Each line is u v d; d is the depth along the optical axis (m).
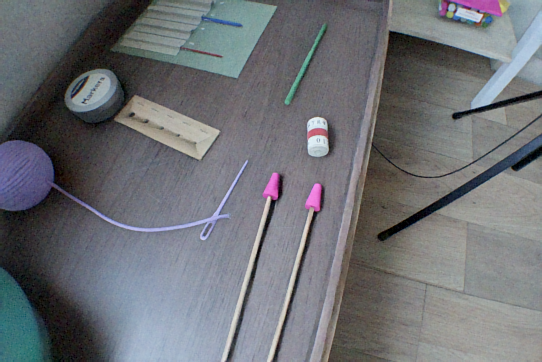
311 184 0.276
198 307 0.230
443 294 0.650
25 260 0.244
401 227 0.648
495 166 0.481
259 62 0.347
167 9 0.385
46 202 0.270
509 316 0.621
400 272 0.675
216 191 0.274
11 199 0.228
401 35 1.037
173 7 0.396
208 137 0.297
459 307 0.636
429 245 0.701
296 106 0.317
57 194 0.273
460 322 0.622
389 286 0.661
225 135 0.301
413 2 0.782
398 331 0.618
